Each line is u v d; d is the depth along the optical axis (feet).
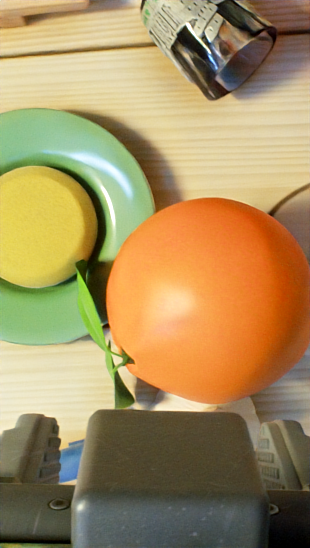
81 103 1.351
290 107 1.340
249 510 0.388
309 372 1.338
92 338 1.350
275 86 1.341
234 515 0.388
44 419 0.694
